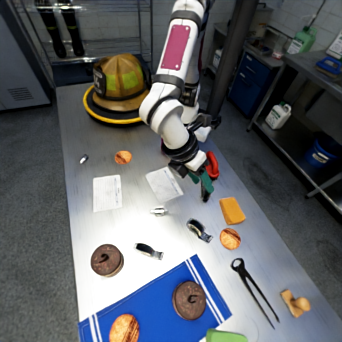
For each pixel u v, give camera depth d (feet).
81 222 2.074
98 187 2.342
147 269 1.860
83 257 1.871
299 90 6.820
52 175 5.614
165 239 2.048
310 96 6.741
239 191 2.498
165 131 0.973
